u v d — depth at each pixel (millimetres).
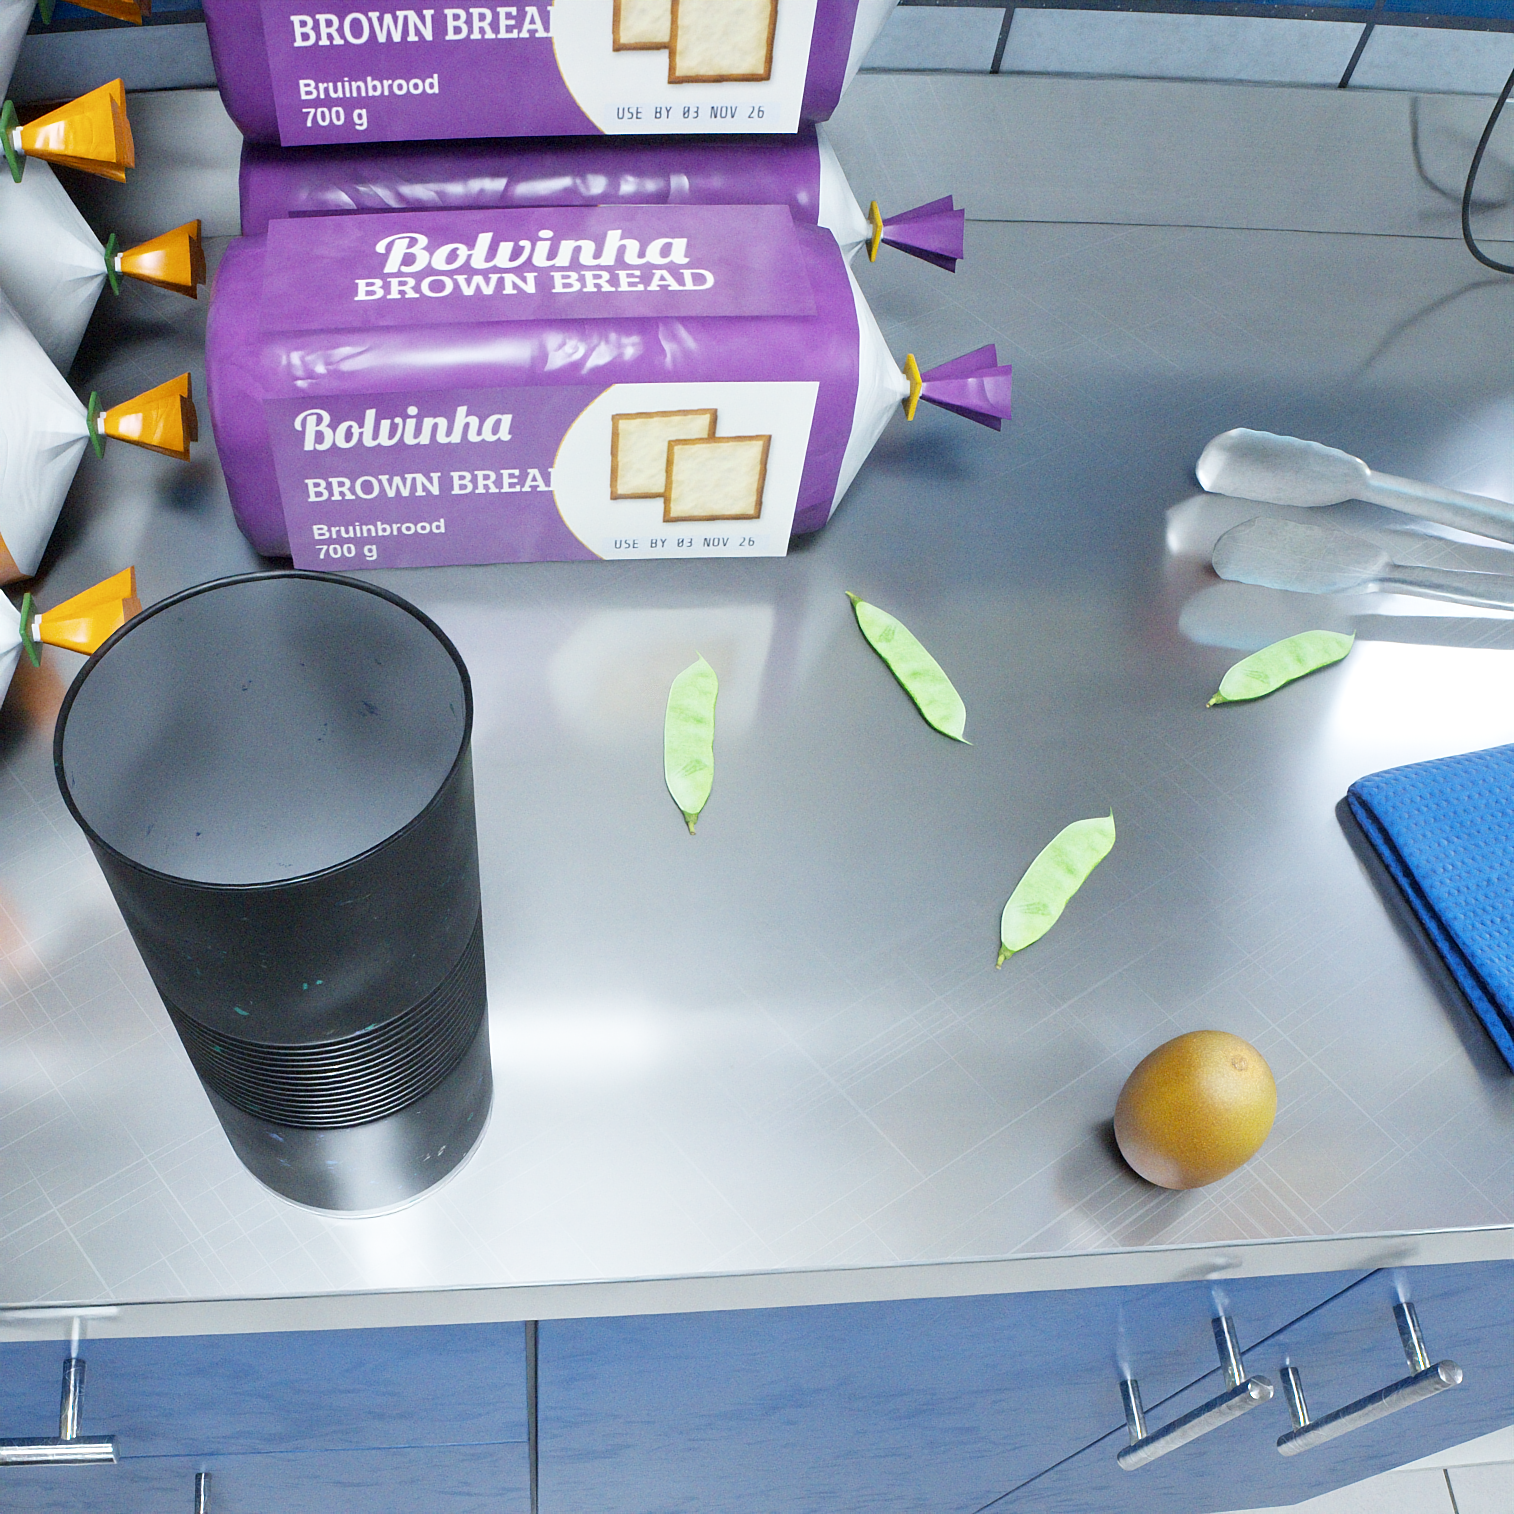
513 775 562
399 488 552
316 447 530
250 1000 347
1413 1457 1023
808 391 516
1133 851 549
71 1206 485
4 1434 674
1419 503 619
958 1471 906
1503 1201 486
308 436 525
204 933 320
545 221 531
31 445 544
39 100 651
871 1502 1000
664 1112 500
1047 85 665
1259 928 534
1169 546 624
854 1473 884
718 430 532
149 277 618
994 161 703
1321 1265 509
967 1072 507
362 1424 682
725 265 519
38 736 572
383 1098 408
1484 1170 491
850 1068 507
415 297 509
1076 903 538
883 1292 503
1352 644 596
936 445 650
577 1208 485
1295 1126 499
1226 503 638
